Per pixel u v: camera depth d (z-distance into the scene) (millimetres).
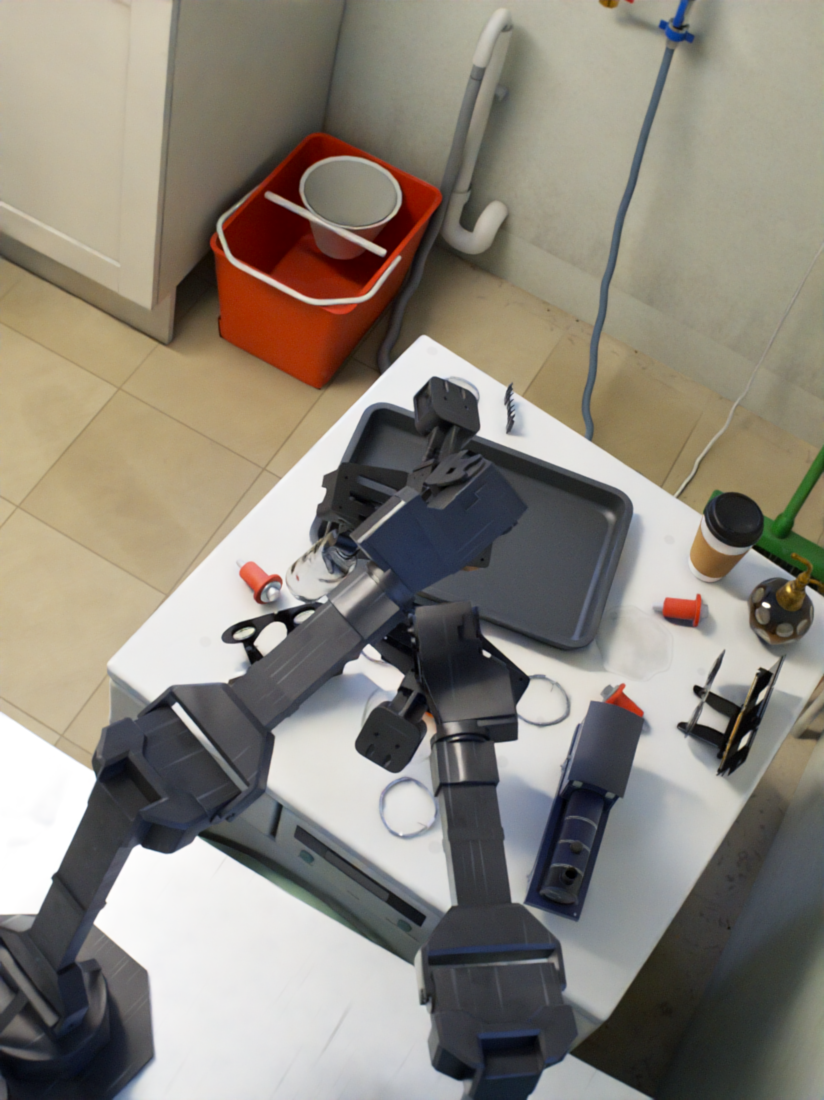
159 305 2717
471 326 2940
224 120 2472
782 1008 1773
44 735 2354
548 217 2840
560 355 2939
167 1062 1375
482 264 3018
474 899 1088
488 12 2548
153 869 1475
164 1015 1399
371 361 2853
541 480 1699
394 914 1509
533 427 1750
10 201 2611
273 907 1476
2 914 1413
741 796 1545
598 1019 1402
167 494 2626
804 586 1579
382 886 1474
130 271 2579
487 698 1166
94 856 1115
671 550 1692
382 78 2778
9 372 2705
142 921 1445
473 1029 1012
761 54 2345
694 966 2331
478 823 1122
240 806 1106
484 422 1742
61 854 1466
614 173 2683
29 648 2428
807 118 2392
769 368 2843
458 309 2957
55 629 2455
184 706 1121
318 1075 1394
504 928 1073
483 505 1122
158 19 2102
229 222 2631
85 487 2605
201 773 1103
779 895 2176
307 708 1518
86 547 2544
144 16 2110
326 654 1119
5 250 2825
